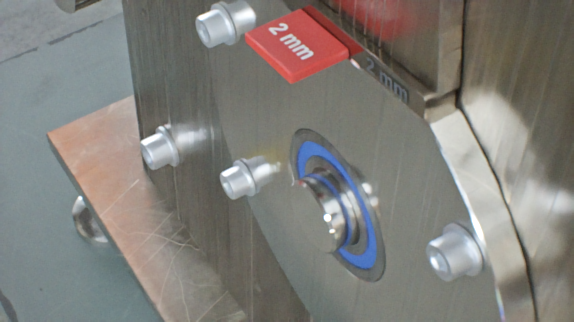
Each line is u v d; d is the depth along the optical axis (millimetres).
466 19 310
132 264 678
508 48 298
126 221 699
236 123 483
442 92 324
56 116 873
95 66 907
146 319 753
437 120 330
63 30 1818
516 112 307
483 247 330
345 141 387
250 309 636
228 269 642
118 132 746
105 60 911
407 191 360
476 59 314
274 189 474
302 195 415
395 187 367
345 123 381
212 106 544
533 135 305
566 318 330
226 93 478
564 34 274
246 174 493
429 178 342
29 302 765
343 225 406
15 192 826
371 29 344
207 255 672
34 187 829
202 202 632
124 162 729
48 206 817
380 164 370
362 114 366
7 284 775
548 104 292
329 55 353
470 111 329
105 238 786
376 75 346
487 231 330
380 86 346
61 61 912
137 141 740
